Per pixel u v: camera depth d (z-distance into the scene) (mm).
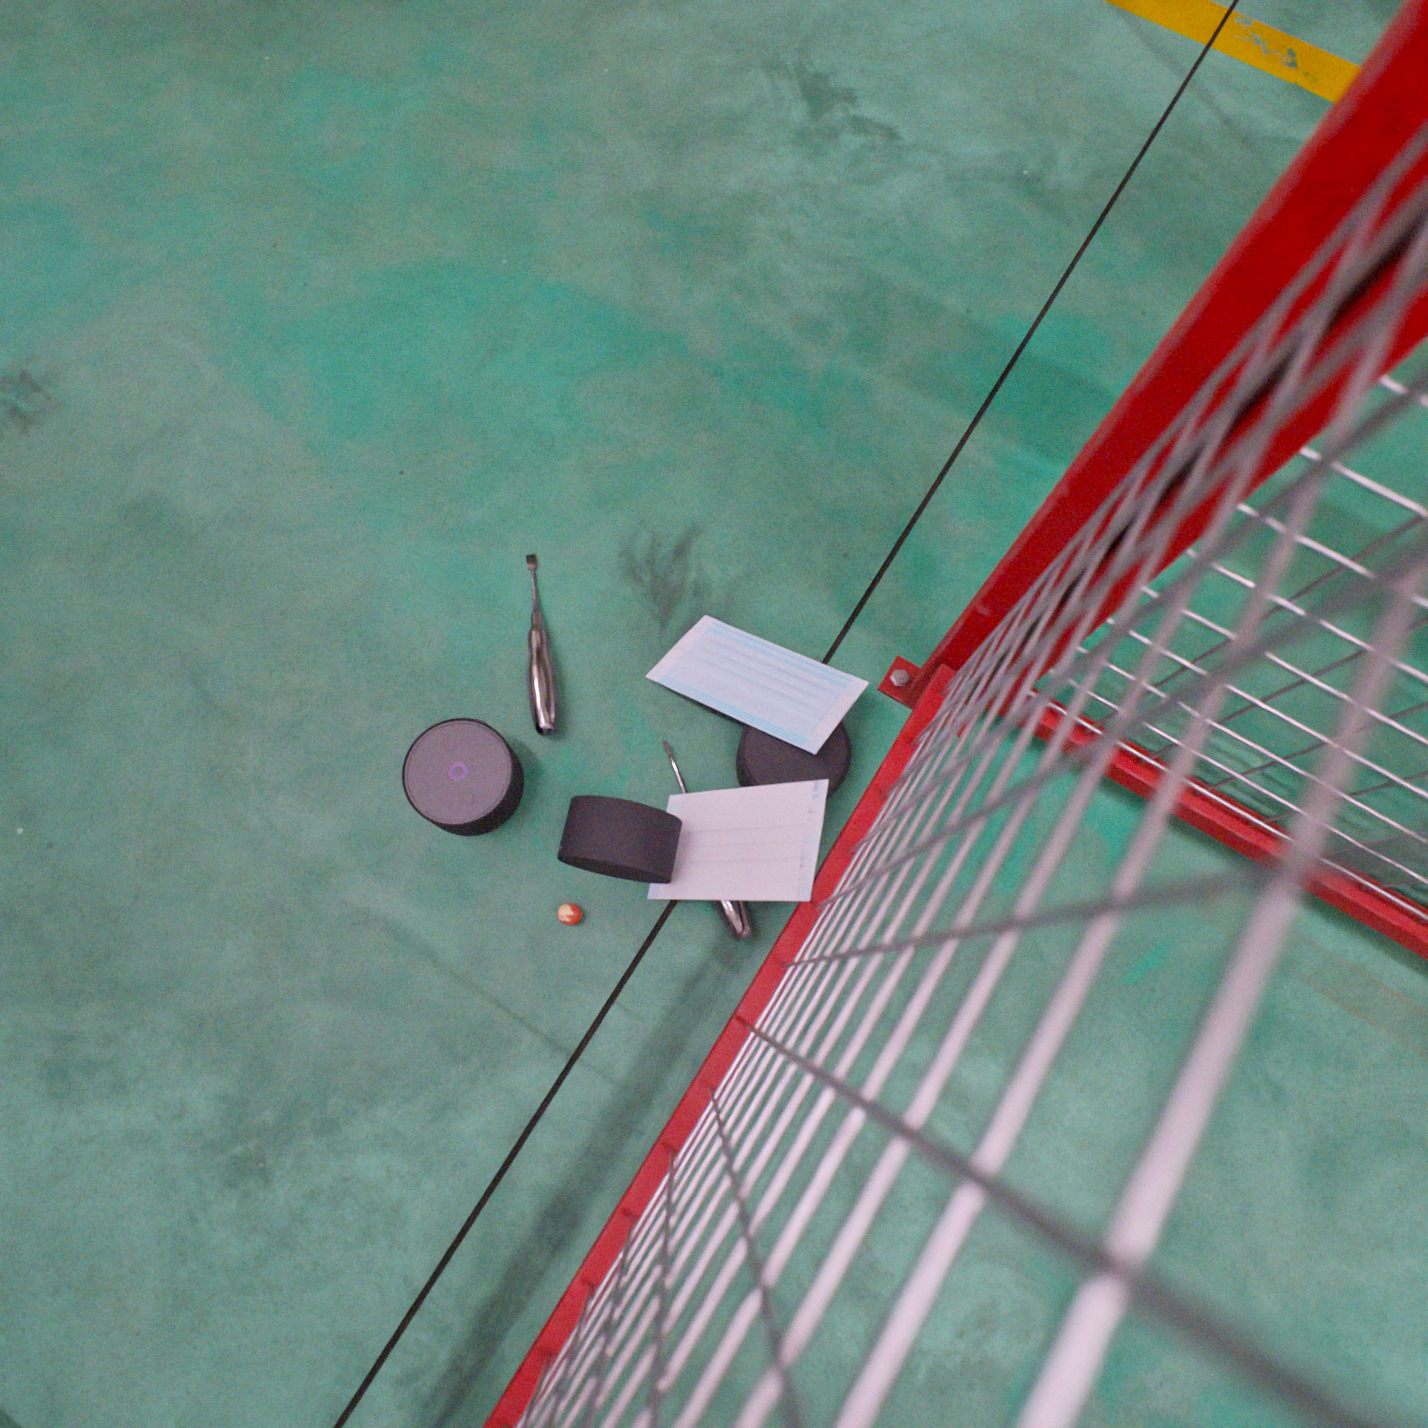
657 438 931
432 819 763
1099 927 159
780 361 959
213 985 772
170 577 883
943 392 949
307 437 930
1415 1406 680
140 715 842
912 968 779
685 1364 691
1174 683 856
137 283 987
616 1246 604
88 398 943
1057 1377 96
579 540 897
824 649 864
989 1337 696
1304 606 880
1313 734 570
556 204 1020
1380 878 802
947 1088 750
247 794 821
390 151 1043
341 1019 764
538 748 835
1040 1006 770
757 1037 577
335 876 800
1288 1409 63
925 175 1036
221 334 967
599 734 839
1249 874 111
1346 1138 739
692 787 825
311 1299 702
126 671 855
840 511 907
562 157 1041
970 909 257
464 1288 705
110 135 1050
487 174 1033
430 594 879
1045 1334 697
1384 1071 754
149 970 775
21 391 946
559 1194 726
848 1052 293
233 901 793
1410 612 122
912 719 714
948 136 1054
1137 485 411
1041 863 212
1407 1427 54
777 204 1022
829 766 776
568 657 861
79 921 786
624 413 940
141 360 957
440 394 946
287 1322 697
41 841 807
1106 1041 761
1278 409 225
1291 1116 744
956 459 926
